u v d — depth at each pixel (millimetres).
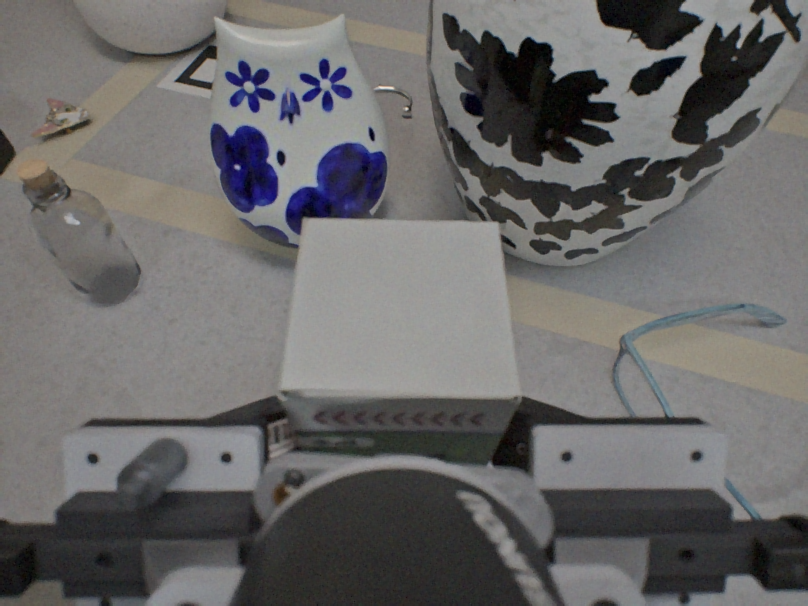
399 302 144
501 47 240
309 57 278
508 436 168
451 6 259
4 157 412
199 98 473
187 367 324
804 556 106
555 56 228
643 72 221
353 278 147
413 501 78
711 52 216
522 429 164
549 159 263
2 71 488
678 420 125
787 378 330
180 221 390
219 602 93
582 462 118
